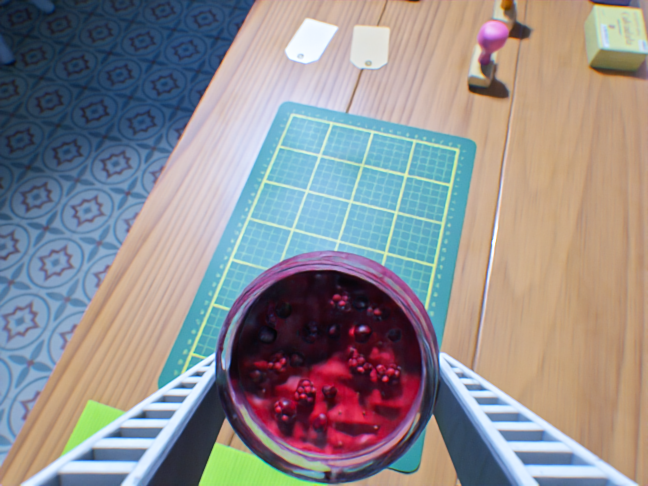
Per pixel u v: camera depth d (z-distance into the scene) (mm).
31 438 386
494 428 97
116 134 1643
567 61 570
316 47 591
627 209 472
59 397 400
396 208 477
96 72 1788
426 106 542
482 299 435
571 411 385
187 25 1900
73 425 390
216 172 506
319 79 567
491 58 548
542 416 384
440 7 622
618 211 472
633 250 451
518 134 520
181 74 1772
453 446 118
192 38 1864
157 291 444
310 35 601
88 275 1393
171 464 92
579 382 396
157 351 417
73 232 1463
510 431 97
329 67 576
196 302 435
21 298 1364
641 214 469
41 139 1641
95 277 1390
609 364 402
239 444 380
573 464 88
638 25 554
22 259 1423
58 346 1295
